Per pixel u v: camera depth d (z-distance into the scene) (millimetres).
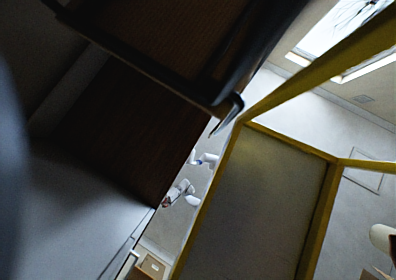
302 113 2198
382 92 1757
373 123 2166
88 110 455
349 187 2012
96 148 434
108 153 432
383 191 2001
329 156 340
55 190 276
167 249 1892
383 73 1568
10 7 276
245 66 70
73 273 176
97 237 235
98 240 231
